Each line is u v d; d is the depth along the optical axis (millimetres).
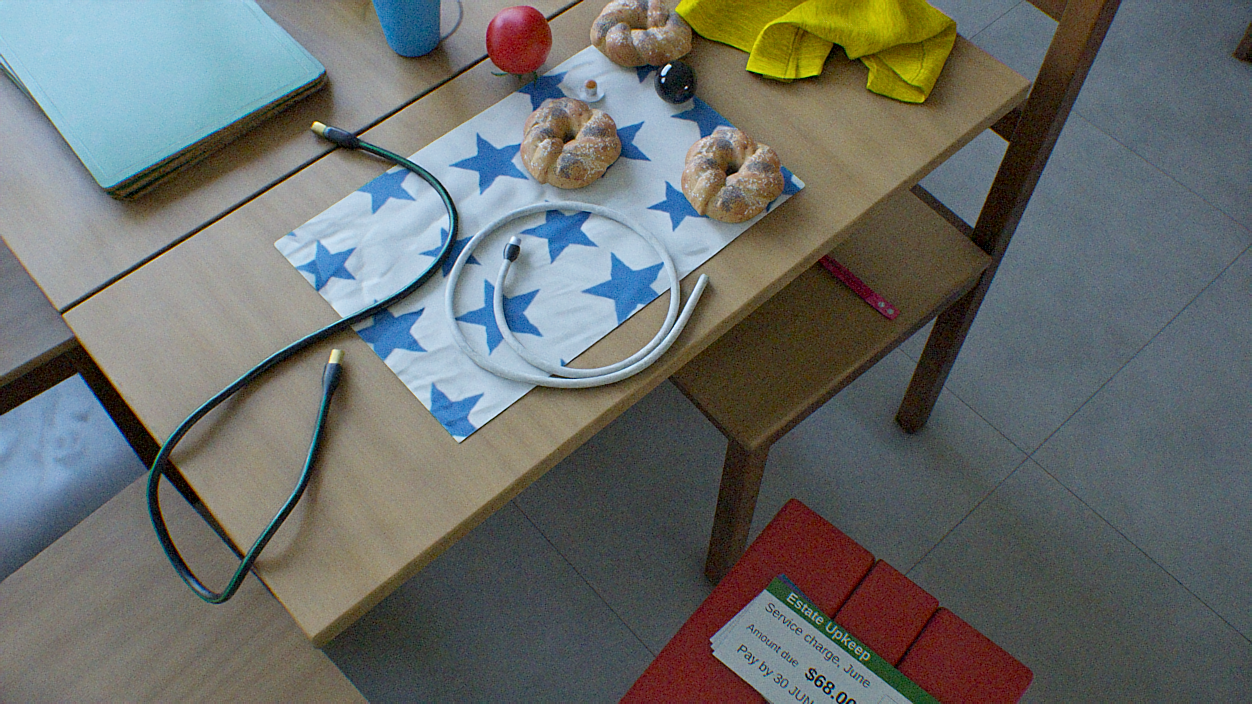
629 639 1602
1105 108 2127
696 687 1119
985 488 1725
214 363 958
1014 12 2259
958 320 1519
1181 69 2181
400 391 946
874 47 1122
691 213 1043
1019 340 1862
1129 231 1979
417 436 924
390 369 956
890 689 1116
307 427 928
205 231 1029
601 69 1135
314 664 1129
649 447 1757
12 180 1059
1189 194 2022
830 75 1135
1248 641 1606
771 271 1011
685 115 1105
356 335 973
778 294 1361
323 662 1130
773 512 1703
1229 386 1820
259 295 994
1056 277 1927
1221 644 1603
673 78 1083
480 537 1679
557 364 959
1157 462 1749
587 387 949
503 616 1618
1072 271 1934
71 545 1192
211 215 1039
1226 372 1833
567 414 936
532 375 946
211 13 1140
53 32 1125
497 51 1083
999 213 1347
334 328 968
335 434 925
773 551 1193
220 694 1113
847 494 1719
